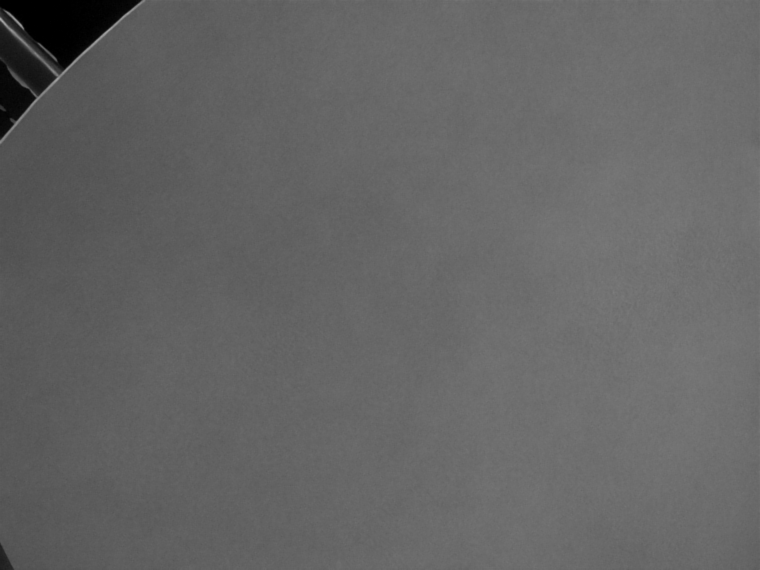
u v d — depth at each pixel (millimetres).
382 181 163
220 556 179
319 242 163
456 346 180
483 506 191
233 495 176
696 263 191
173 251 153
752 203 192
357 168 159
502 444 189
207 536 177
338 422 178
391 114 157
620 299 188
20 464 161
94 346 157
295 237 161
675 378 196
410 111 159
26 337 150
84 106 119
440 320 177
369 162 160
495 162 170
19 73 156
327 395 175
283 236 160
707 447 201
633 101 176
